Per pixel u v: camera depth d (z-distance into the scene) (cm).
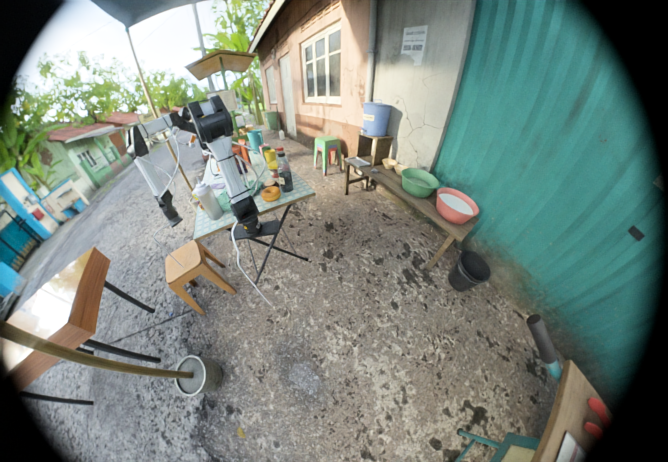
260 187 80.1
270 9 141.5
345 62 148.5
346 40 128.2
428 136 116.6
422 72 90.8
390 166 149.8
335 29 135.0
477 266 102.4
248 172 97.6
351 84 160.5
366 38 109.4
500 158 76.7
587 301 35.5
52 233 185.1
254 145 117.8
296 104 305.2
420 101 106.5
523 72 39.7
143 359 58.6
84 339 27.6
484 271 94.8
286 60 268.9
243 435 50.1
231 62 174.0
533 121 48.5
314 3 123.0
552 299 59.1
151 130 45.0
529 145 56.7
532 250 72.7
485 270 94.0
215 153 35.0
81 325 27.0
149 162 45.0
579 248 41.6
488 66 54.5
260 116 644.0
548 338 15.2
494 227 97.8
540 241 66.2
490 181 89.8
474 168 98.0
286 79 308.5
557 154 43.0
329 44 158.7
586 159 29.0
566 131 34.0
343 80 167.2
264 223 60.0
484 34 44.1
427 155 125.9
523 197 71.2
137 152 40.9
